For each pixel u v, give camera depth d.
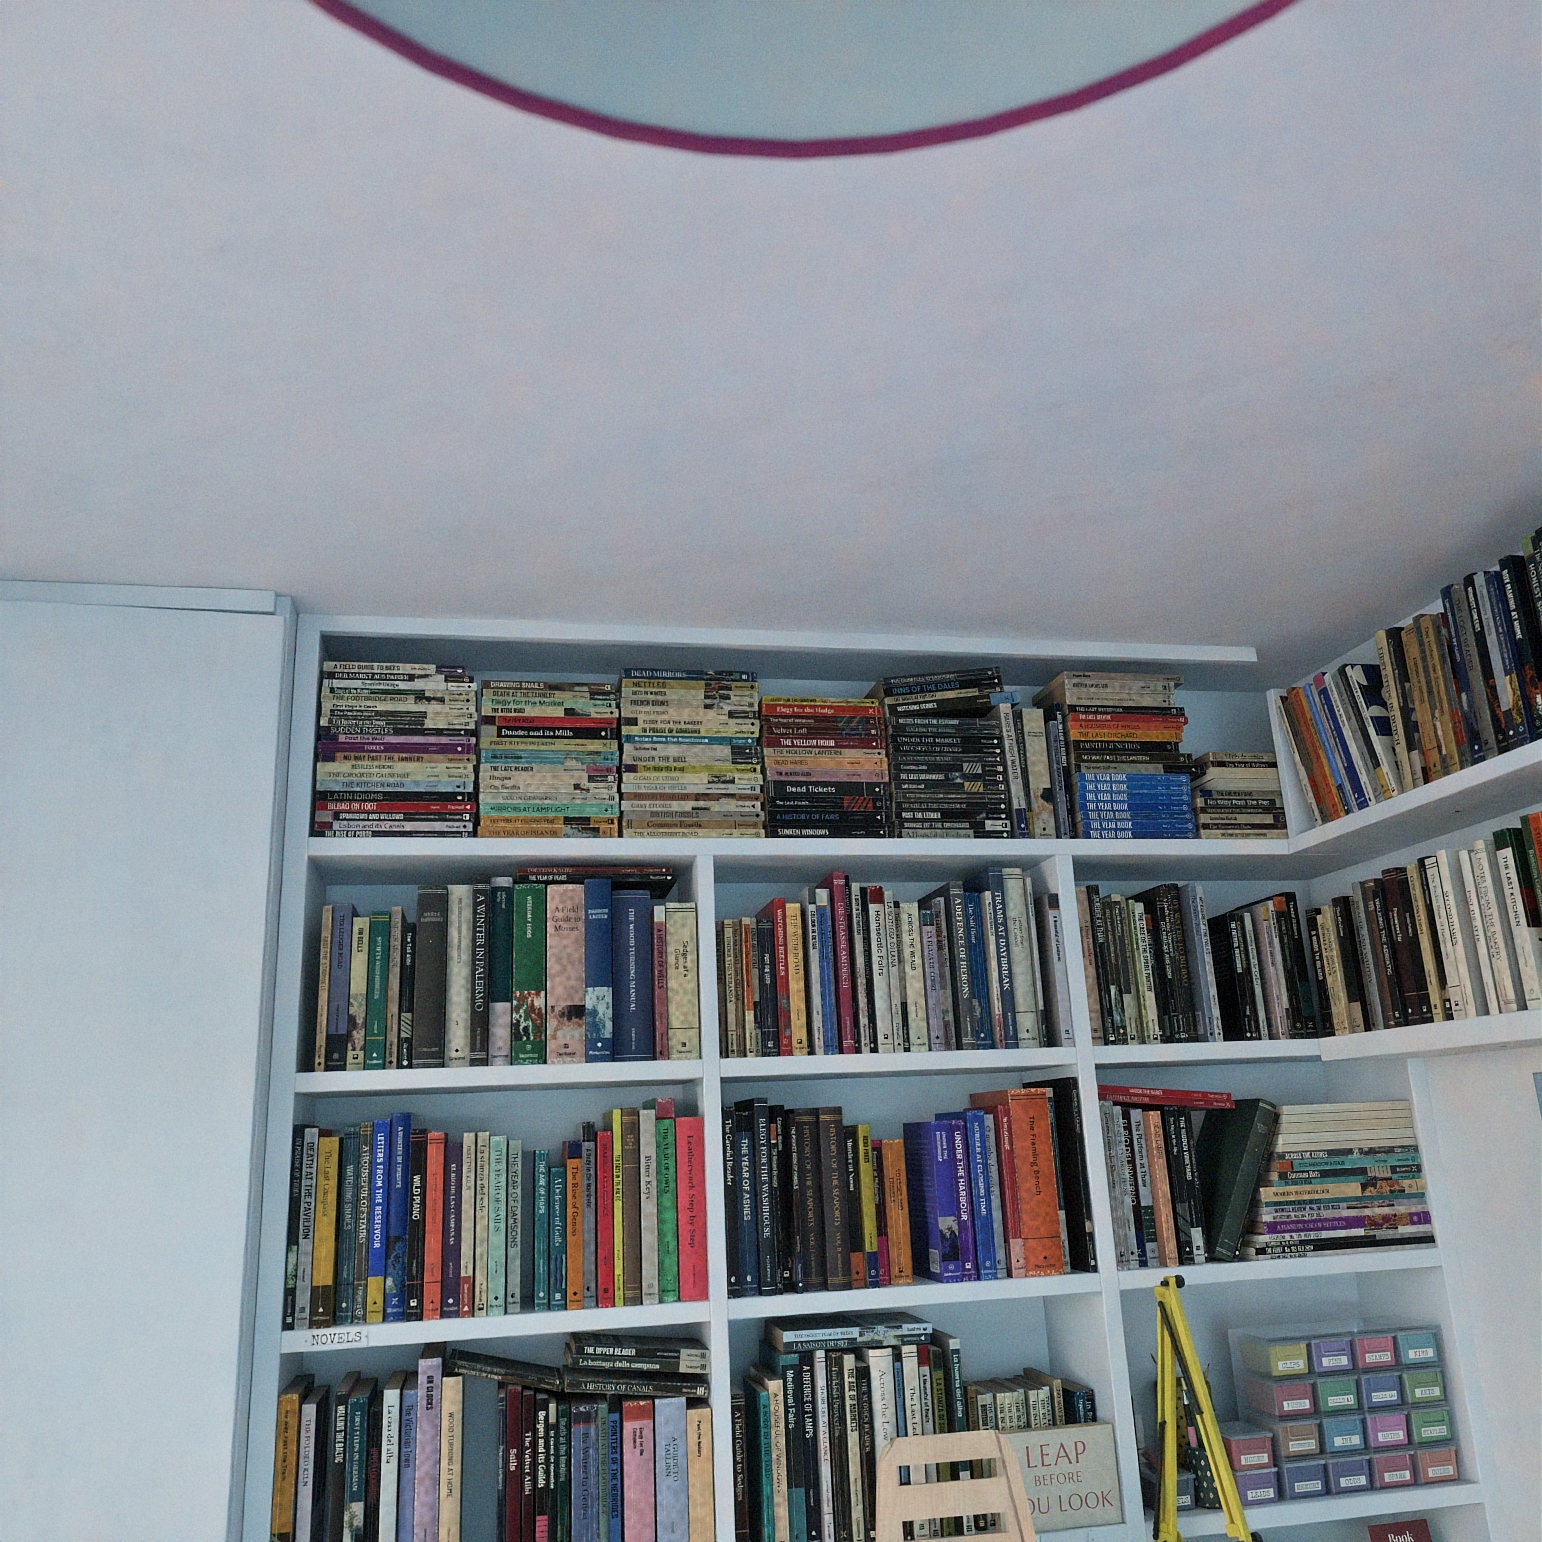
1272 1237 1.900
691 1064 1.796
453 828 1.828
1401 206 1.128
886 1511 1.540
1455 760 1.718
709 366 1.314
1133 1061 1.928
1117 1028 1.944
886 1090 2.061
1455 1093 1.957
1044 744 2.070
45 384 1.293
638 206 1.085
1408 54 0.966
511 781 1.864
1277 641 2.153
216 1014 1.612
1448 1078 1.971
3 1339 1.461
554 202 1.076
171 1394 1.489
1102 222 1.131
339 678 1.857
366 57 0.926
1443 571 1.902
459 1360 1.670
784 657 2.122
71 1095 1.546
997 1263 1.827
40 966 1.575
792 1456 1.704
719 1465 1.662
